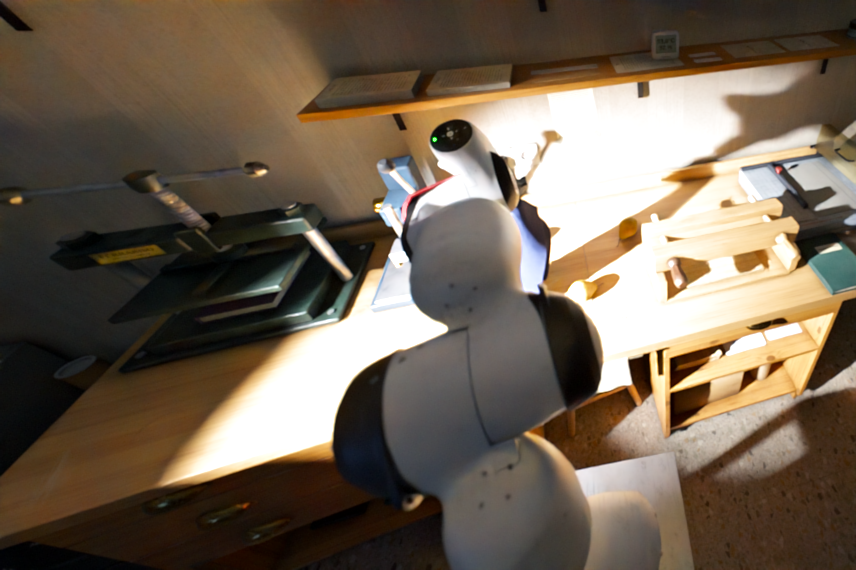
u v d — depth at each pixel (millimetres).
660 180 1563
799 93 1529
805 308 1139
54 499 838
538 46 1175
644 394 1790
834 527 1420
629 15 1191
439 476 313
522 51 1171
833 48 1229
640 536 483
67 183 1100
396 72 1117
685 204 1484
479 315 354
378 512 1420
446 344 335
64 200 1121
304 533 1395
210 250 1018
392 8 1028
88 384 1348
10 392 1270
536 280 1072
